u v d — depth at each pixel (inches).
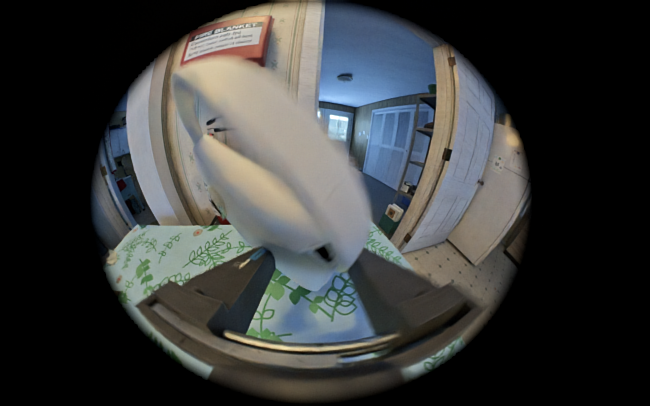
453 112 14.66
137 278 3.10
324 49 30.35
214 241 9.53
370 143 126.41
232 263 2.64
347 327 4.50
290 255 2.93
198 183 15.15
